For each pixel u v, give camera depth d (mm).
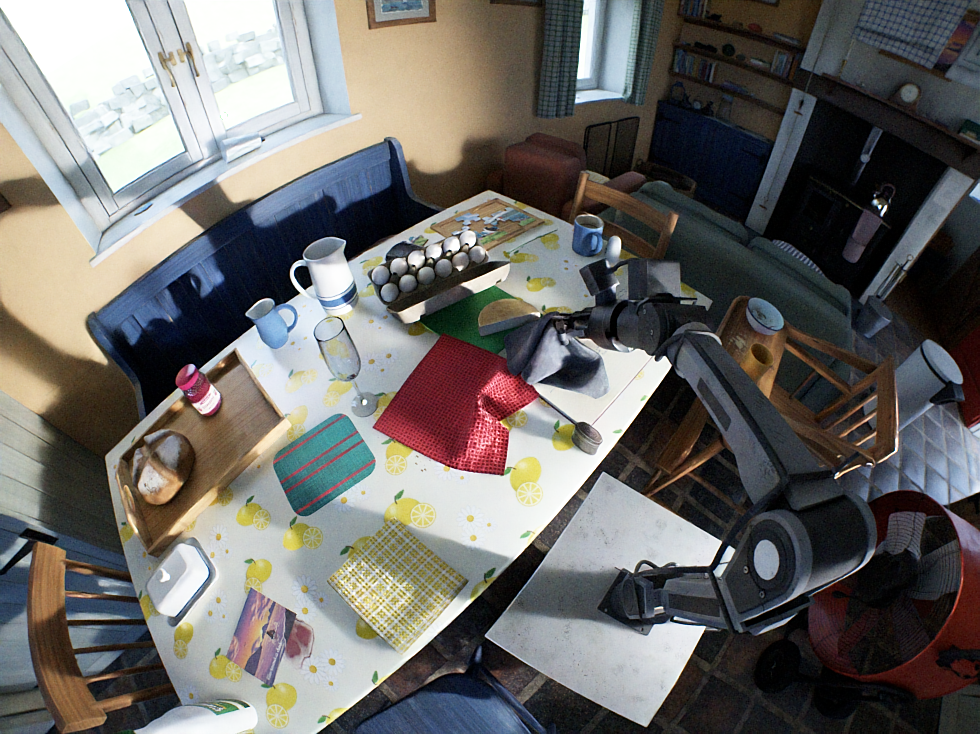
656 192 1279
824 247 2152
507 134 1718
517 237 1052
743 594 184
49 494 535
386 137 1246
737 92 2104
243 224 996
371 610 474
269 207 1039
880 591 604
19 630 428
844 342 908
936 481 1199
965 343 1571
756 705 785
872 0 699
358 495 601
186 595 425
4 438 459
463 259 886
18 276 464
